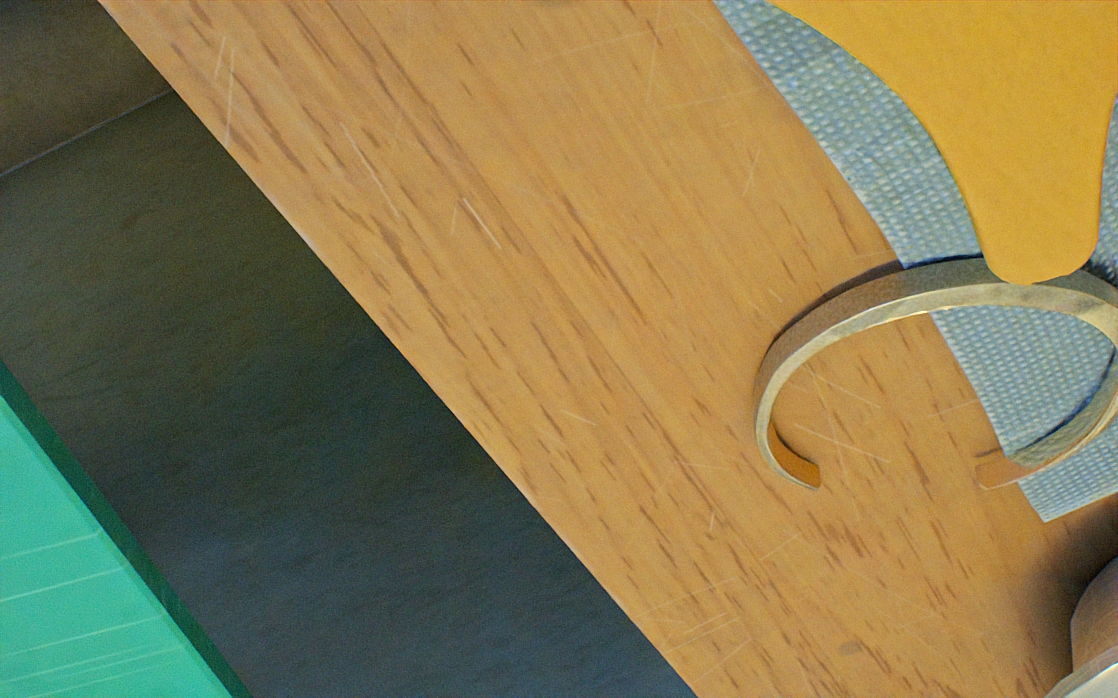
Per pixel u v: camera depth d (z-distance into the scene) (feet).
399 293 0.961
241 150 0.875
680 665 1.270
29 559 1.504
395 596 3.494
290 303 4.075
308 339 3.986
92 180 4.668
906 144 0.914
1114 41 0.592
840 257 0.979
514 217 0.929
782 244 0.966
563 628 3.280
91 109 4.753
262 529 3.746
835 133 0.903
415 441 3.684
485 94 0.866
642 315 0.996
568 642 3.259
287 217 0.913
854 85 0.882
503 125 0.882
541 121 0.883
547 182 0.914
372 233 0.926
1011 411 1.088
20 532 1.476
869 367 1.051
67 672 1.633
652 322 1.001
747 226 0.953
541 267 0.959
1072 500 1.163
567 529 1.135
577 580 3.322
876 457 1.116
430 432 3.678
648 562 1.172
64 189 4.702
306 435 3.833
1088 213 0.653
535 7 0.832
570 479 1.098
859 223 0.961
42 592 1.540
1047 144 0.625
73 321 4.395
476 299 0.971
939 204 0.946
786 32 0.853
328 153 0.883
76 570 1.522
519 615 3.339
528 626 3.317
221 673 1.691
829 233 0.964
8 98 4.695
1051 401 1.086
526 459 1.078
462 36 0.839
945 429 1.103
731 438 1.086
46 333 4.418
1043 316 1.025
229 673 1.712
